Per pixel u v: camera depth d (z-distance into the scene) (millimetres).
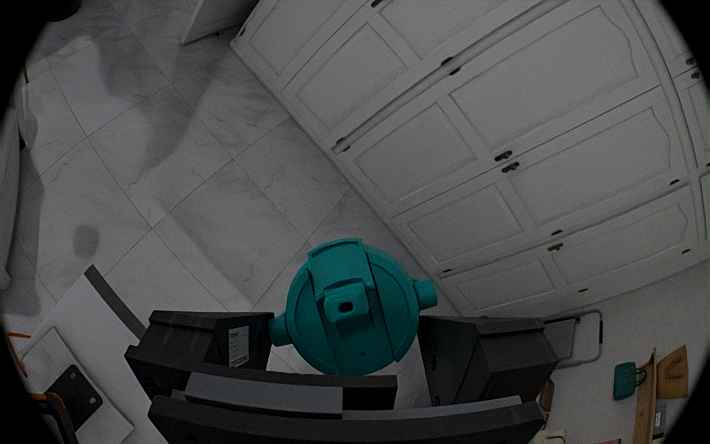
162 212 1419
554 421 1504
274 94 2089
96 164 1228
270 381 77
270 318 175
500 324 100
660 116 1058
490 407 76
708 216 1106
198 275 1452
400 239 2406
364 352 179
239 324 121
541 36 1191
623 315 1658
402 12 1419
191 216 1516
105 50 1342
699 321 1070
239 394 72
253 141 1892
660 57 901
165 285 1328
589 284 1854
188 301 1378
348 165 2183
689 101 898
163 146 1506
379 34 1546
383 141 1964
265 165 1898
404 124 1835
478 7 1245
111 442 316
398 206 2211
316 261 176
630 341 1474
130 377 401
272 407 70
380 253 185
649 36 878
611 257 1661
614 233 1571
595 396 1411
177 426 64
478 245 2113
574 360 1745
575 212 1642
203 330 94
